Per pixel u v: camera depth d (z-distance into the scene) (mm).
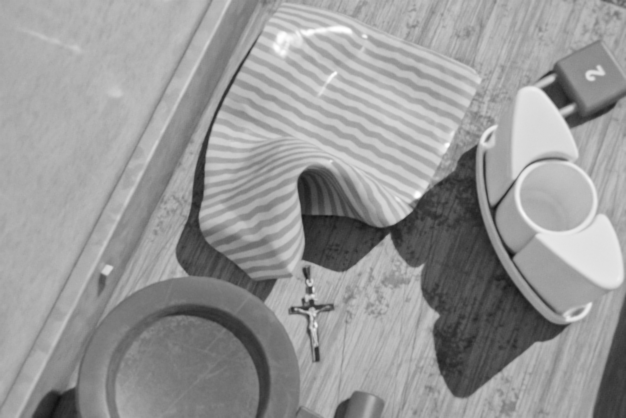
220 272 521
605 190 538
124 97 446
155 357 430
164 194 535
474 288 520
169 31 472
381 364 506
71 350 488
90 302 486
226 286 432
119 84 432
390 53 560
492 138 515
